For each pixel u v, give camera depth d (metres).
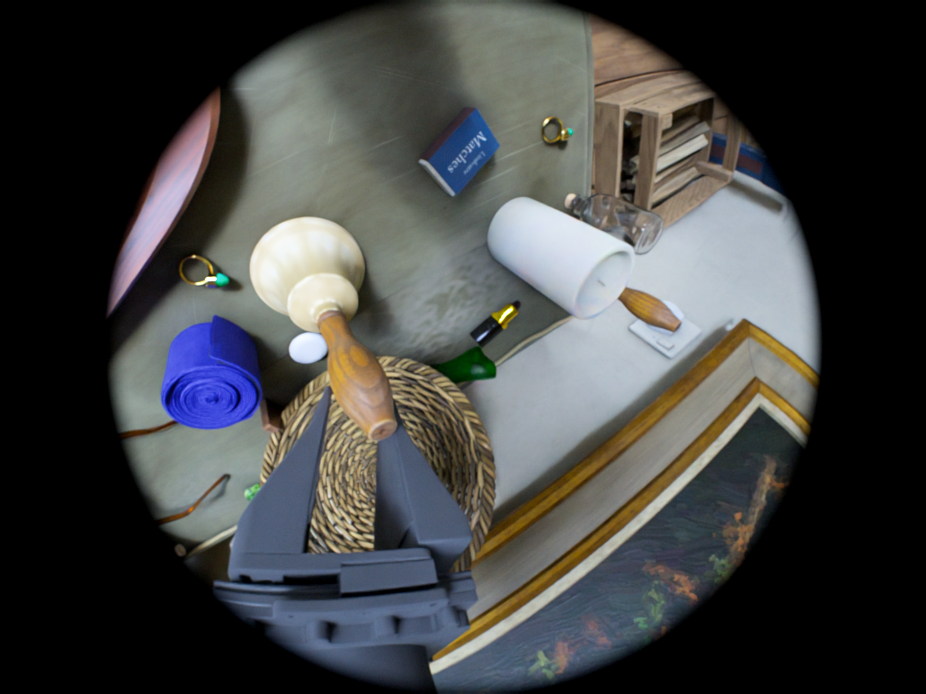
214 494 0.310
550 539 0.325
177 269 0.177
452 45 0.179
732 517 0.299
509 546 0.321
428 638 0.090
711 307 0.501
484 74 0.201
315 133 0.175
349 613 0.074
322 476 0.280
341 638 0.076
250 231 0.190
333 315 0.175
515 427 0.450
